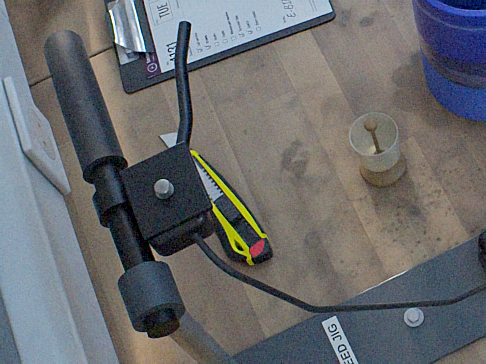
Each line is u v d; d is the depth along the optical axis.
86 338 0.723
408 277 0.910
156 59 1.036
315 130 0.991
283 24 1.046
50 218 0.779
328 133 0.988
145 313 0.610
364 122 0.891
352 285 0.915
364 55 1.028
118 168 0.668
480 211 0.942
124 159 0.675
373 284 0.915
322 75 1.019
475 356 0.879
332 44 1.036
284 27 1.044
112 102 1.020
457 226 0.936
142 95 1.022
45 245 0.740
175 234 0.635
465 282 0.905
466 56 0.879
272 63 1.030
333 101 1.005
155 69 1.030
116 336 0.904
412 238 0.933
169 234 0.634
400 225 0.940
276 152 0.982
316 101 1.006
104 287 0.927
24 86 0.893
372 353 0.879
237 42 1.039
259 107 1.007
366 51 1.030
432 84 0.970
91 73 0.704
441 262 0.914
